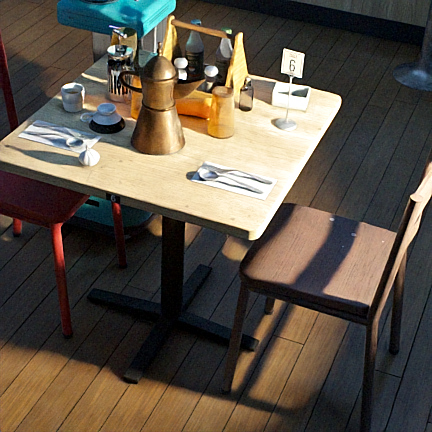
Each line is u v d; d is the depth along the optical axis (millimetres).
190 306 2999
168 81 2250
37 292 3018
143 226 3231
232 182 2260
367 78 4438
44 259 3165
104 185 2225
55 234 2634
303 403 2672
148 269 3146
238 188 2240
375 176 3711
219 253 3240
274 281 2408
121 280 3091
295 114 2567
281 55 4603
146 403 2641
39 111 2508
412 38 4768
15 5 4952
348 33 4867
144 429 2562
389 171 3748
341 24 4878
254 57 4573
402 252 2196
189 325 2869
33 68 4348
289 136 2464
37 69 4341
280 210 2679
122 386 2691
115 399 2648
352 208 3514
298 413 2639
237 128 2486
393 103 4239
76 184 2237
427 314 3026
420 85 4374
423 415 2657
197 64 2669
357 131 4007
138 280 3095
